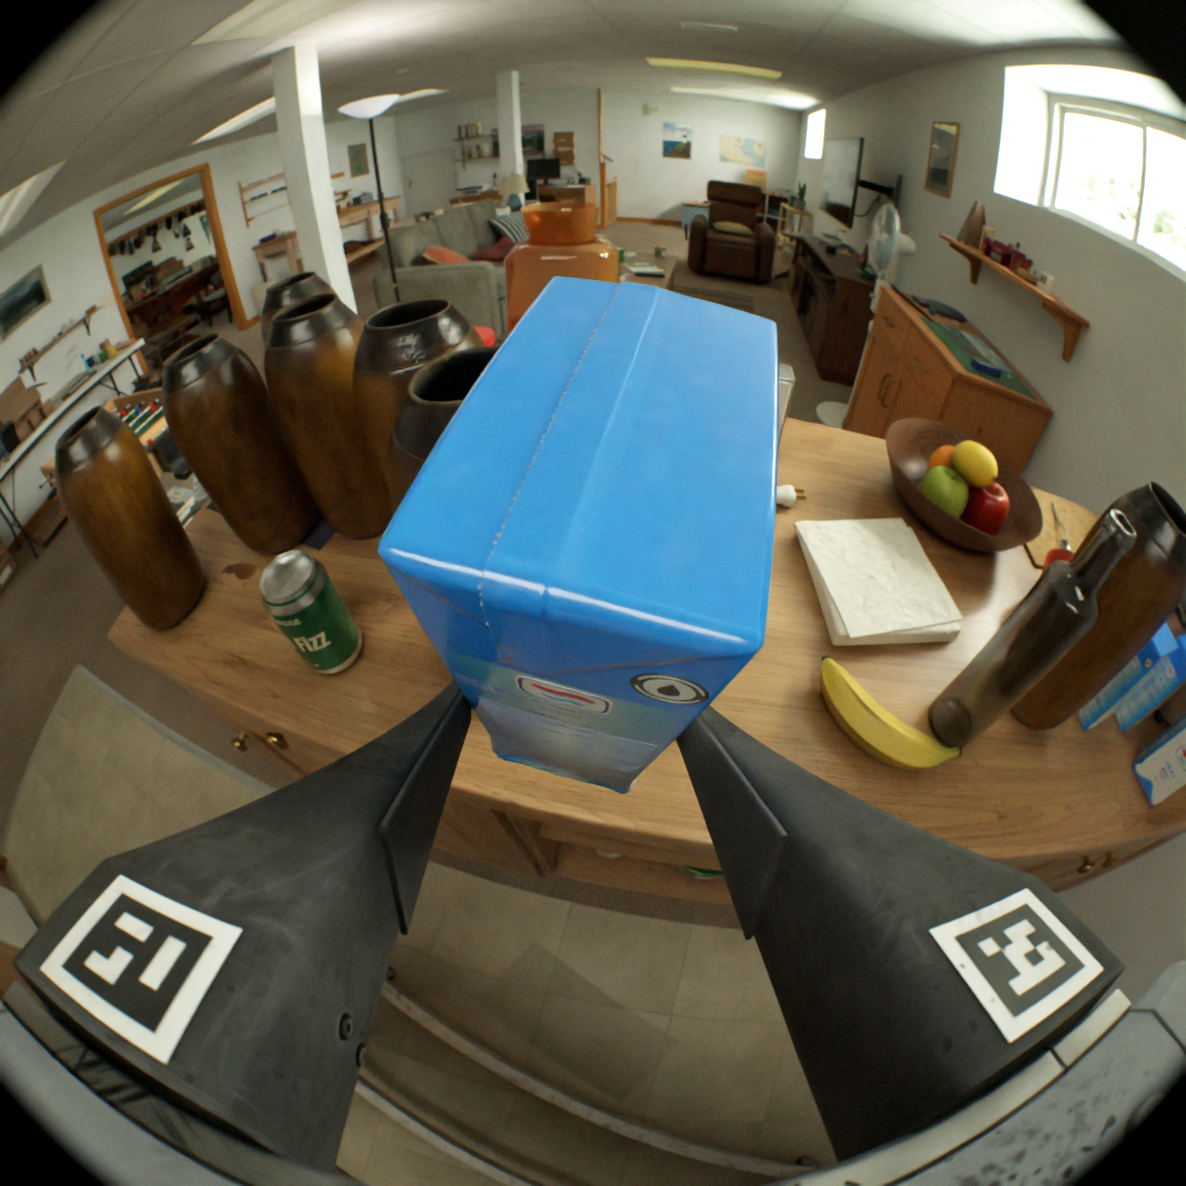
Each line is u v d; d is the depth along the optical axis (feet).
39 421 5.941
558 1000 3.053
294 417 1.423
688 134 17.396
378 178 6.293
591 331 0.262
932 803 1.169
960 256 4.902
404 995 2.699
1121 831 0.922
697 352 0.257
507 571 0.183
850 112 8.423
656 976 3.174
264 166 11.040
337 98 8.688
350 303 8.084
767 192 18.853
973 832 1.086
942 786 1.198
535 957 3.295
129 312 13.533
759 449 0.223
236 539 1.932
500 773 1.303
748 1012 2.898
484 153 17.292
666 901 3.594
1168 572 0.678
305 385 1.345
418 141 17.268
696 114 16.403
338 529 1.821
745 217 13.762
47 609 5.586
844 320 8.136
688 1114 2.309
